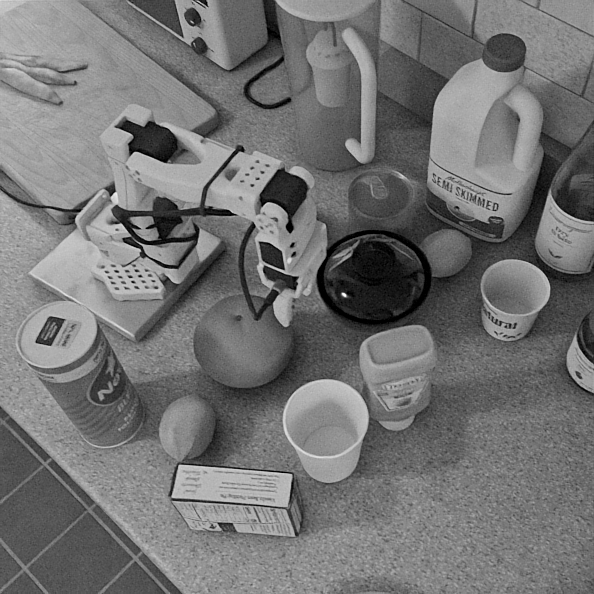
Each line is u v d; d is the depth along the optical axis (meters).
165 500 0.811
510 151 0.906
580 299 0.932
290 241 0.700
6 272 0.968
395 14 1.038
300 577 0.768
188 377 0.886
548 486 0.811
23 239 0.995
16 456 1.810
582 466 0.822
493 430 0.845
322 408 0.815
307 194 0.710
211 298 0.942
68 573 1.670
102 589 1.653
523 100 0.831
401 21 1.039
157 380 0.885
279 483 0.725
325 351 0.900
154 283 0.916
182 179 0.700
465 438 0.840
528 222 0.995
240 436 0.847
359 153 0.967
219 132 1.089
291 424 0.781
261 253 0.719
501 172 0.893
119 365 0.780
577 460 0.826
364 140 0.922
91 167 1.028
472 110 0.839
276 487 0.724
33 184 1.014
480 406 0.860
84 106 1.087
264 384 0.879
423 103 1.077
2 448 1.821
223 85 1.138
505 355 0.893
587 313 0.921
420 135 1.079
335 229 0.995
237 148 0.718
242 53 1.145
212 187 0.695
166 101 1.091
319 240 0.752
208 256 0.956
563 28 0.871
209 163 0.709
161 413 0.863
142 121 0.730
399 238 0.898
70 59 1.137
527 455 0.829
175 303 0.940
